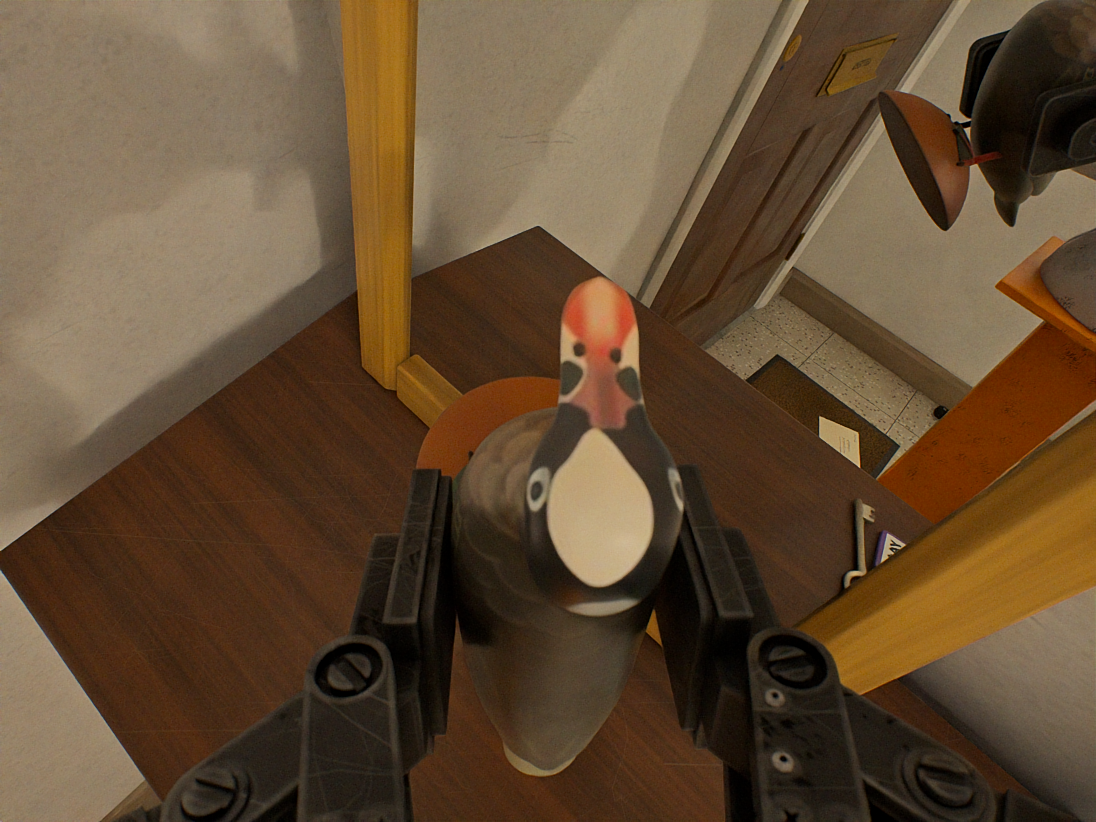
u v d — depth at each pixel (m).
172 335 0.516
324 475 0.464
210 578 0.431
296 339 0.512
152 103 0.395
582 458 0.078
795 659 0.102
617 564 0.075
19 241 0.389
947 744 0.396
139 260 0.454
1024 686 0.370
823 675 0.101
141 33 0.367
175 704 0.398
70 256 0.417
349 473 0.465
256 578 0.432
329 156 0.517
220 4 0.387
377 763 0.088
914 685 0.452
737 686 0.103
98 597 0.424
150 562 0.435
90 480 0.550
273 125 0.464
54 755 0.785
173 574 0.432
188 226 0.465
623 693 0.405
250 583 0.430
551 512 0.076
